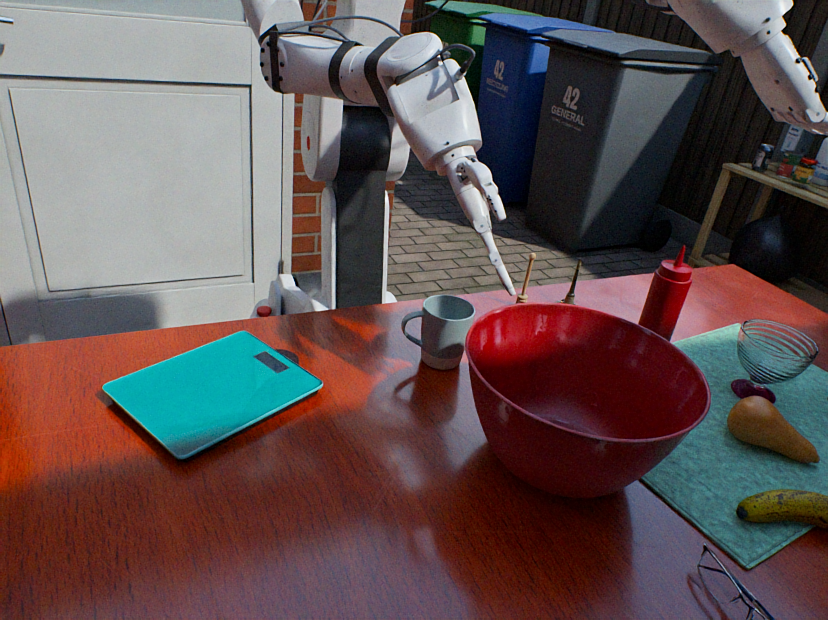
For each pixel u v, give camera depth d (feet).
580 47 9.612
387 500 2.326
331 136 4.045
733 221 11.277
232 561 2.020
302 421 2.653
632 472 2.181
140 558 1.989
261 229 7.090
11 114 5.576
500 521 2.305
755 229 9.647
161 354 2.943
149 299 6.943
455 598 2.002
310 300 4.670
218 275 7.161
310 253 7.508
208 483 2.292
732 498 2.545
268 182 6.851
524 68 11.383
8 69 5.380
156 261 6.775
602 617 2.007
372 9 3.737
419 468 2.493
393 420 2.731
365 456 2.515
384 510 2.283
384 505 2.304
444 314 3.182
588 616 2.004
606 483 2.219
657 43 10.151
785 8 2.058
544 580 2.103
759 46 2.128
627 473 2.175
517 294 3.766
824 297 9.553
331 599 1.945
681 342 3.639
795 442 2.742
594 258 11.071
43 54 5.431
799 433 2.777
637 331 2.716
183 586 1.922
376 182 4.351
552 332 2.835
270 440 2.529
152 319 7.076
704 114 11.545
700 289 4.369
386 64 2.696
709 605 2.096
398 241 10.663
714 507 2.487
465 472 2.505
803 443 2.744
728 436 2.905
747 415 2.765
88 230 6.321
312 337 3.230
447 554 2.147
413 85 2.561
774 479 2.679
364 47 2.976
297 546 2.101
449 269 9.936
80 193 6.119
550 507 2.396
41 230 6.136
